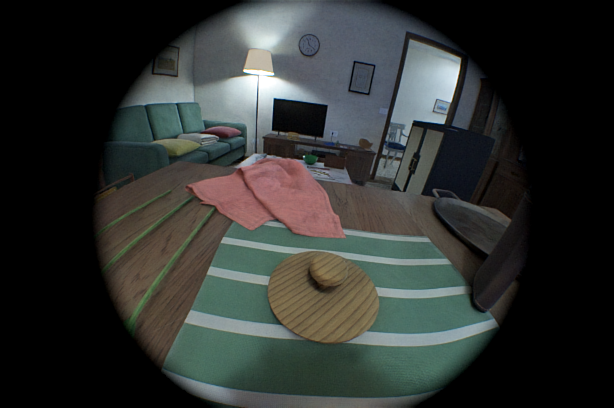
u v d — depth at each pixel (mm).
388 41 2241
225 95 2660
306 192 371
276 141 2535
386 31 2179
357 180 2741
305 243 246
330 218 298
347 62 2406
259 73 2339
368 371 125
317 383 115
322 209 337
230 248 217
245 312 153
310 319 147
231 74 2522
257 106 2541
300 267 195
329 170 1660
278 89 2609
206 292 161
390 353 138
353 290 178
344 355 134
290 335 143
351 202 383
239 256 208
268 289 169
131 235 210
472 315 172
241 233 244
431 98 4353
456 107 2558
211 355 118
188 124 2288
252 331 140
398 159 5125
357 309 160
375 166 3066
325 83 2549
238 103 2712
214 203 285
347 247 250
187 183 359
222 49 2358
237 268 193
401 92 4349
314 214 298
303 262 203
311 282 179
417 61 3985
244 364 118
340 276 156
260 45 2338
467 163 1502
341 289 176
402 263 236
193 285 170
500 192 1925
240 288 172
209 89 2620
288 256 221
